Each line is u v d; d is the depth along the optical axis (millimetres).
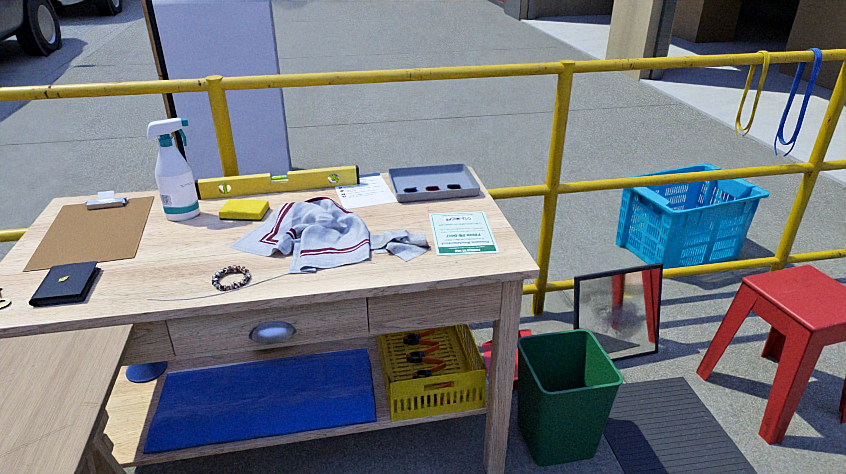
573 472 1669
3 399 949
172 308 1162
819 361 2080
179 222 1478
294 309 1249
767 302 1728
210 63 2718
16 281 1244
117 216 1500
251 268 1291
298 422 1515
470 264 1308
